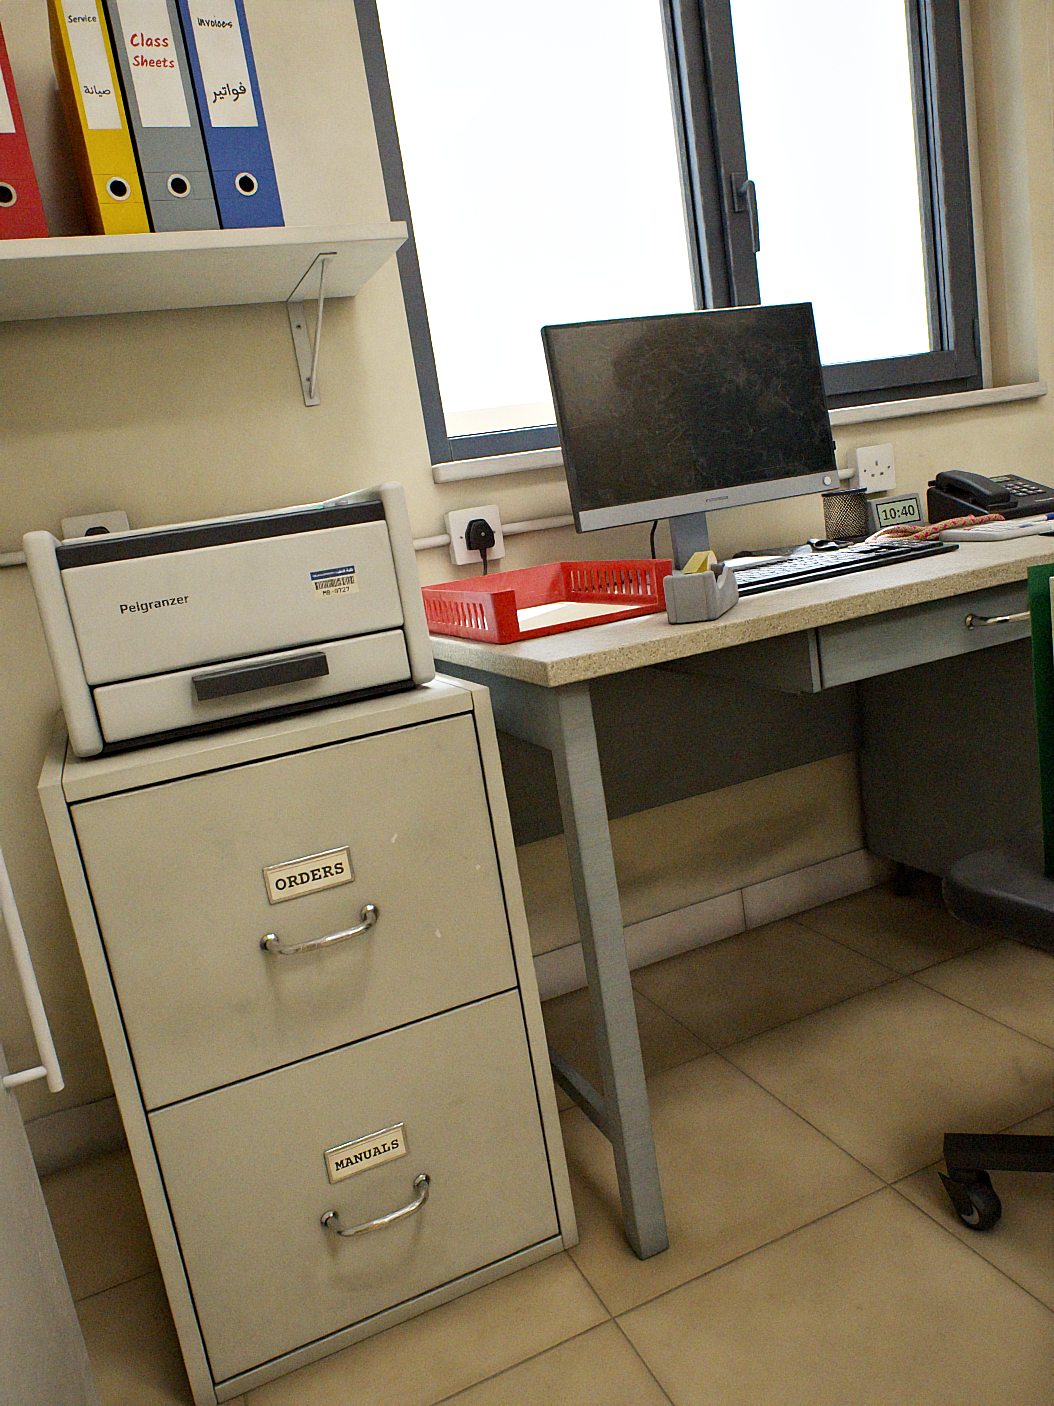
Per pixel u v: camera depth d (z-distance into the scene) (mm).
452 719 1131
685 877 2022
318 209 1601
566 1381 1086
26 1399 706
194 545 1073
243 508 1614
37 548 1015
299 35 1559
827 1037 1655
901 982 1789
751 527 1980
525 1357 1125
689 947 2037
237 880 1062
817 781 2119
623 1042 1187
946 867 1956
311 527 1117
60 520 1516
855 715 2086
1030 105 2113
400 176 1760
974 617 1303
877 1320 1101
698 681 1932
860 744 2101
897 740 2005
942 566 1336
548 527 1801
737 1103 1519
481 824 1160
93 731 1056
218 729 1141
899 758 2011
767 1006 1779
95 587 1039
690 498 1639
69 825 993
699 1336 1117
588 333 1562
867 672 1258
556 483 1813
